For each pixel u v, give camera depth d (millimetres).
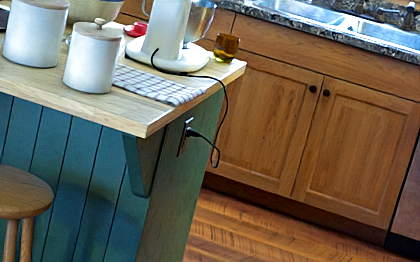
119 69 3183
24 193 2900
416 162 4737
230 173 4998
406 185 4771
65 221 3271
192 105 3141
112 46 2875
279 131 4889
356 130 4788
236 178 4995
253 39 4830
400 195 5016
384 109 4740
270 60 4829
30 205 2832
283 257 4564
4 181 2947
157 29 3302
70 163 3224
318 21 5196
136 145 2900
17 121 3244
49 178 3255
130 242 3225
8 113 3246
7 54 3013
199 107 3410
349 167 4834
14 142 3262
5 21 3350
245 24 4825
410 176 4758
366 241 4981
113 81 3031
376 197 4832
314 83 4795
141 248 3259
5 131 3262
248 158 4959
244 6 4785
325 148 4850
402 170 4768
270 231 4810
